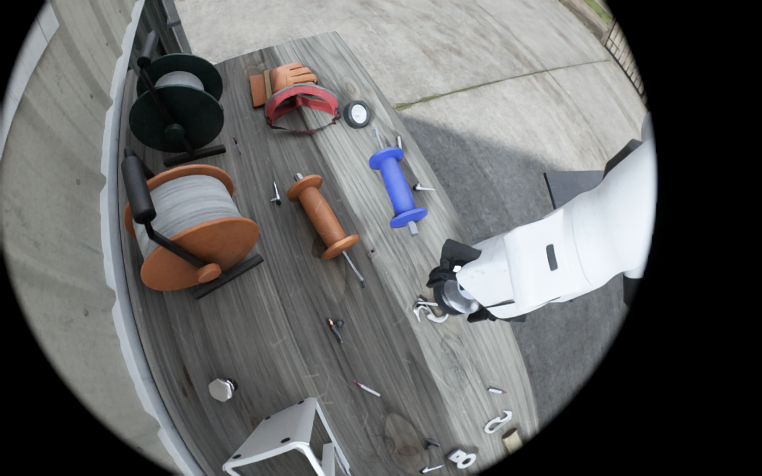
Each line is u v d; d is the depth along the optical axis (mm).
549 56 2238
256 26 2242
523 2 2875
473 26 2331
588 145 1701
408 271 504
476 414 356
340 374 420
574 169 1591
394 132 645
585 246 146
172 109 486
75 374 178
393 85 1886
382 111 673
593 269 138
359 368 424
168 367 356
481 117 1774
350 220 551
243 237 424
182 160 600
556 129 1758
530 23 2553
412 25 2256
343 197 573
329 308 476
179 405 312
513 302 238
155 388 322
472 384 391
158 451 214
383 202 567
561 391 873
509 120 1772
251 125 656
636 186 100
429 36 2186
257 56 772
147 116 478
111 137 519
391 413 379
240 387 403
